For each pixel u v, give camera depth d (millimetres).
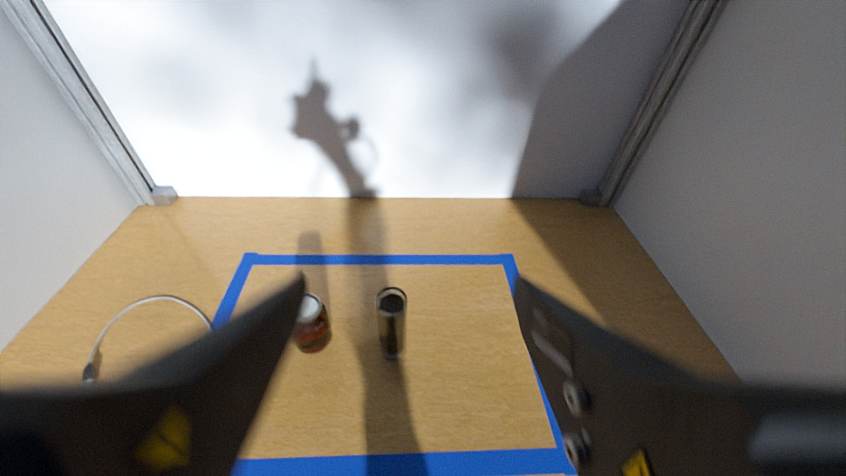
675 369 71
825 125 446
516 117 754
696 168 642
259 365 93
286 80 682
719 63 596
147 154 784
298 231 787
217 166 813
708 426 52
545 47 656
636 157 790
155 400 60
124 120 727
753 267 538
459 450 469
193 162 803
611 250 775
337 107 724
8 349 555
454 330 608
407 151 803
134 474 57
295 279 115
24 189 584
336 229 797
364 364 556
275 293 104
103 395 51
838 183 433
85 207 696
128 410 55
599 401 78
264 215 825
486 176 861
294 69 668
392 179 857
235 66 660
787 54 491
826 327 445
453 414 504
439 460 460
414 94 710
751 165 541
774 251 507
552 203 901
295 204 861
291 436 475
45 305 618
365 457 459
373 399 516
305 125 749
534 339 106
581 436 85
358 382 534
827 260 444
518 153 818
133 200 820
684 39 623
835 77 436
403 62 666
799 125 476
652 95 715
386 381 537
